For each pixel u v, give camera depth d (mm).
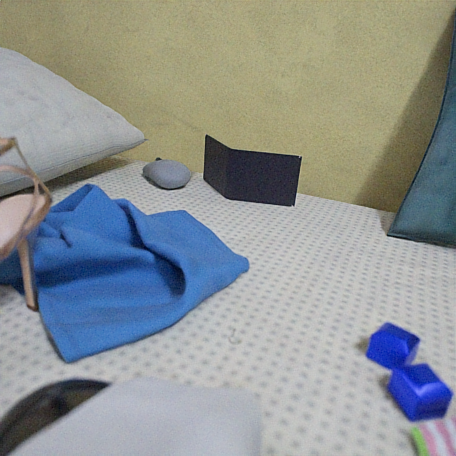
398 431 263
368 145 724
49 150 539
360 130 721
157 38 826
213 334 339
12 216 302
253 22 734
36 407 215
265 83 764
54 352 307
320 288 418
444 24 615
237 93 794
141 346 319
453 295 424
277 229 549
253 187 629
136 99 899
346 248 510
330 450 247
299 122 762
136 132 713
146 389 229
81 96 658
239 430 190
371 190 750
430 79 648
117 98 920
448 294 425
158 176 656
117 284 394
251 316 366
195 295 343
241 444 181
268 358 317
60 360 299
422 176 534
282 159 604
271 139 798
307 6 687
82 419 199
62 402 217
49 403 217
